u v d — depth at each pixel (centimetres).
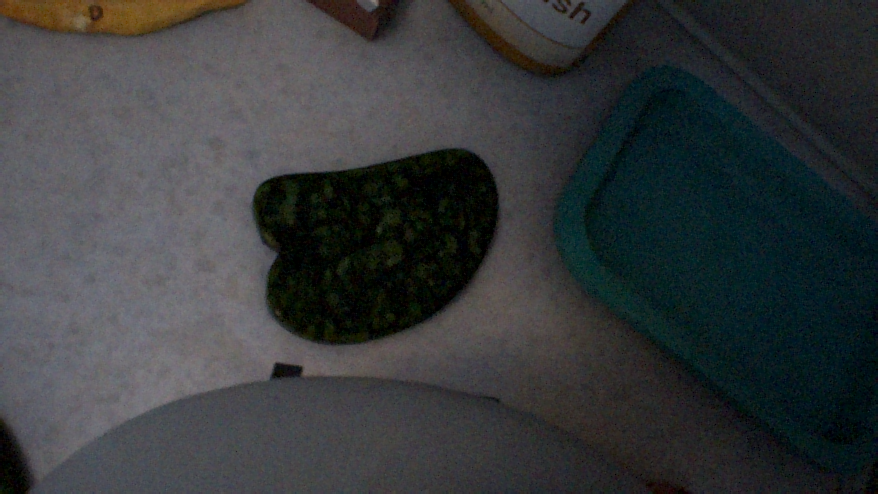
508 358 21.5
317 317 19.3
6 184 18.4
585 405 21.8
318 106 22.1
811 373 24.7
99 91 20.0
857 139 28.3
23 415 16.8
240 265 19.7
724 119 25.3
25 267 17.9
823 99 28.0
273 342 19.3
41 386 17.2
